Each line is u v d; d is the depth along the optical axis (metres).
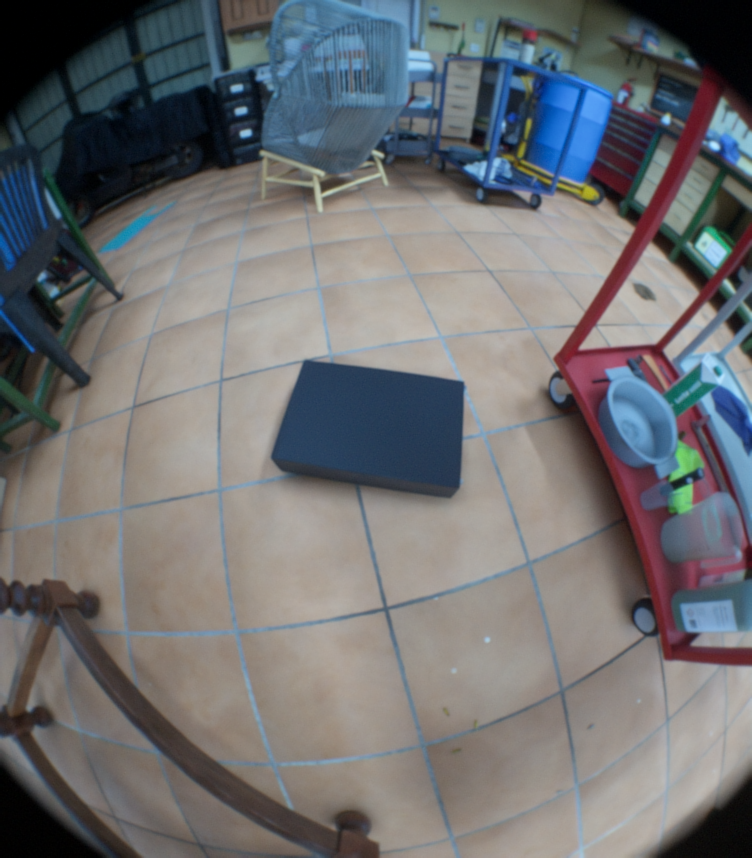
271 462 0.642
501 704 0.433
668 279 1.147
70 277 1.111
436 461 0.562
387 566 0.557
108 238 1.309
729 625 0.239
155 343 0.805
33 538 0.510
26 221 0.340
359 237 1.041
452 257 0.989
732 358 0.912
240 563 0.548
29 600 0.277
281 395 0.716
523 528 0.588
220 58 0.991
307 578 0.543
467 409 0.707
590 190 1.398
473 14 0.851
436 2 0.757
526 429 0.688
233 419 0.686
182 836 0.209
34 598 0.290
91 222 1.635
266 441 0.663
